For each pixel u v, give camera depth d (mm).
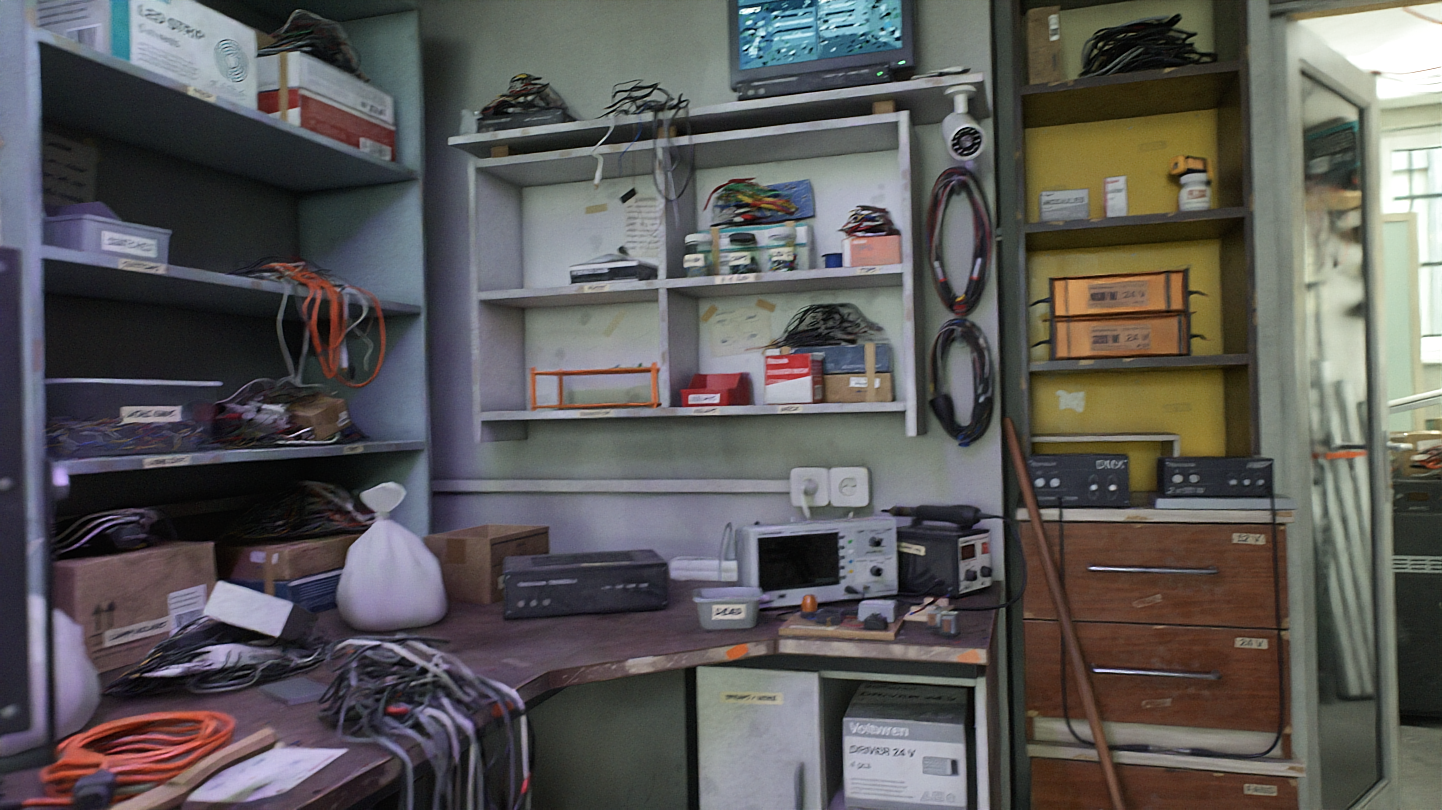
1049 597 2063
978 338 2026
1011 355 2500
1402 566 3714
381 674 1226
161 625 1560
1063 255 2451
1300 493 2408
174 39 1613
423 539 2190
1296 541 2409
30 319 1331
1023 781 2489
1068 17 2449
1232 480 1956
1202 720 1974
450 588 1973
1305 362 2454
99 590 1460
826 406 1966
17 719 619
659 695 2306
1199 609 1976
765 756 1650
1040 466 2080
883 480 2149
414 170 2179
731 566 2141
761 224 2227
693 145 2067
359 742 1126
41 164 1697
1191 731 1998
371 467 2232
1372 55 4044
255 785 998
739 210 2197
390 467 2216
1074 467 2058
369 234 2235
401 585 1708
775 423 2222
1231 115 2178
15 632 624
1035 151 2472
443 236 2485
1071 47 2446
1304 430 2438
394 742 1085
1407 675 3710
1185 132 2368
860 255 1966
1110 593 2027
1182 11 2370
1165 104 2302
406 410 2204
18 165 1338
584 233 2360
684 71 2290
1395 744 2909
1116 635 2023
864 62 1998
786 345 2209
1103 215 2423
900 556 1964
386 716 1222
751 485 2221
